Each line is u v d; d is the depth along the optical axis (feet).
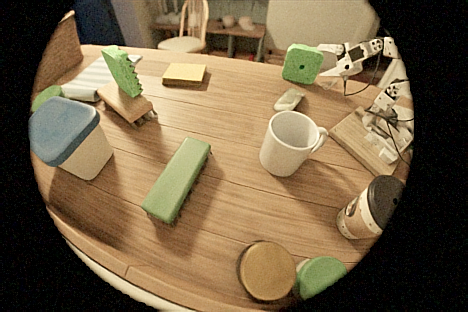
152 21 7.367
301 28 6.532
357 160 1.084
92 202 0.908
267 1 6.129
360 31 5.611
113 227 0.827
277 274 0.501
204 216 0.882
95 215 0.861
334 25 6.023
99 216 0.859
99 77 1.734
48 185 0.950
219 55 7.663
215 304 0.476
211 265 0.732
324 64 7.323
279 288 0.472
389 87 0.872
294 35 6.827
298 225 0.842
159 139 1.212
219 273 0.710
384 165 0.987
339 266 0.576
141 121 1.269
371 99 1.520
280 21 6.584
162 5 7.300
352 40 6.090
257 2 6.257
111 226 0.830
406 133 0.864
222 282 0.685
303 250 0.762
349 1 5.174
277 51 7.452
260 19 6.718
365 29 5.477
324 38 6.518
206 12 4.987
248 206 0.914
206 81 1.675
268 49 7.507
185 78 1.575
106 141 1.027
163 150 1.151
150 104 1.260
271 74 1.753
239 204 0.922
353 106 1.442
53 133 0.785
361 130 1.186
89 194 0.938
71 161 0.791
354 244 0.752
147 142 1.195
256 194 0.957
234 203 0.926
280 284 0.480
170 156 1.121
